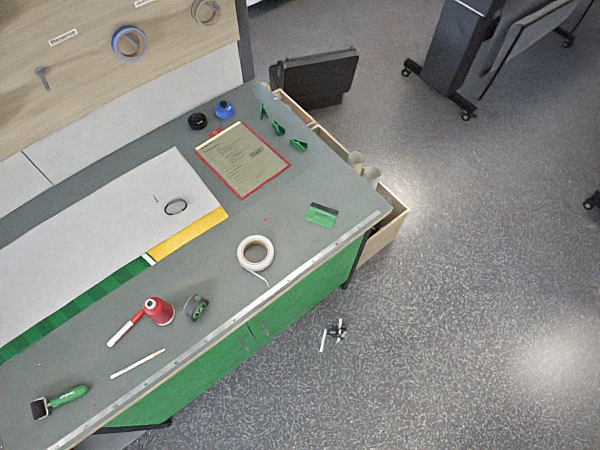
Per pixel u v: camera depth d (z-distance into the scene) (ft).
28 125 3.367
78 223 3.894
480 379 5.799
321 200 4.083
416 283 6.625
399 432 5.417
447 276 6.697
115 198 4.059
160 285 3.570
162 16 3.511
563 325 6.229
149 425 4.554
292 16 10.695
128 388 3.090
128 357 3.223
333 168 4.306
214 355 4.044
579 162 8.123
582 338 6.103
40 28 2.823
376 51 9.905
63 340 3.273
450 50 7.537
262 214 3.984
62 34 2.990
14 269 3.608
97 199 4.050
